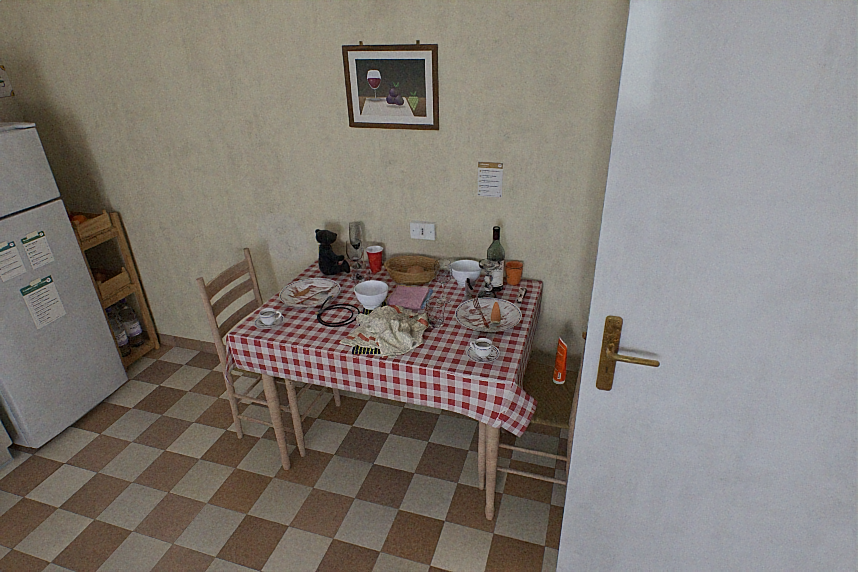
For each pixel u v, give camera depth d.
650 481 1.532
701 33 1.011
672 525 1.582
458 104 2.092
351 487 2.272
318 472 2.352
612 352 1.324
